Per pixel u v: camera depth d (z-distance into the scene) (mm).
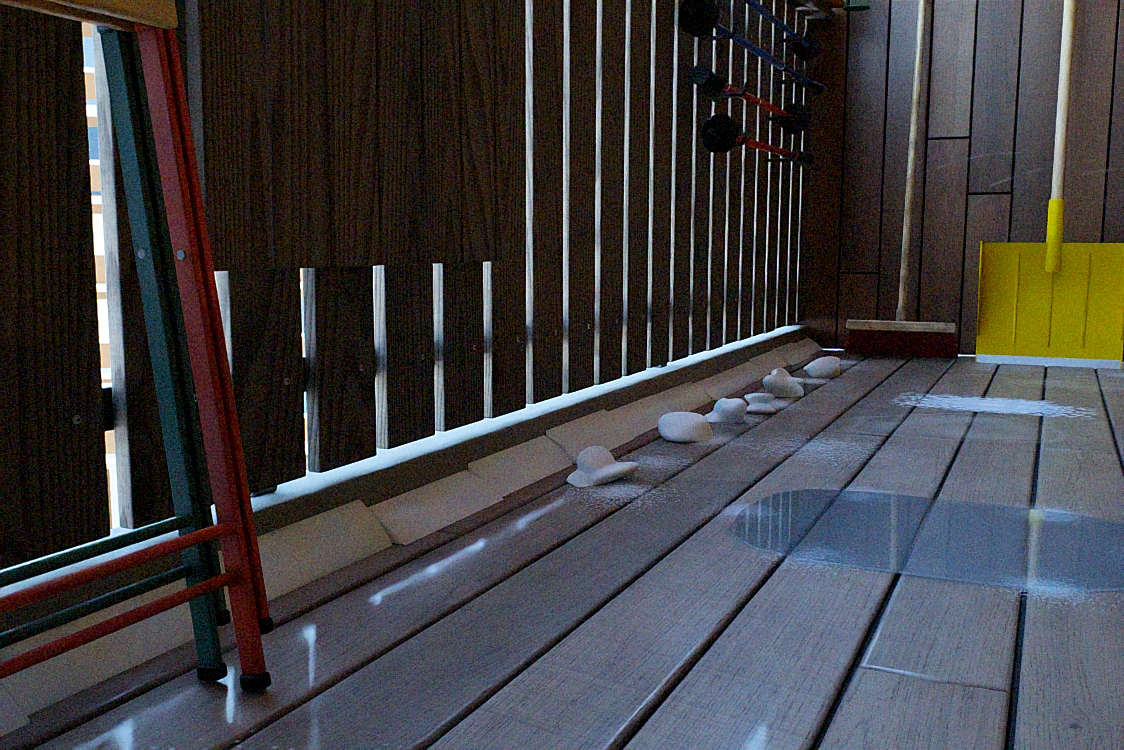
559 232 1728
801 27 3184
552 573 1129
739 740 755
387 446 1317
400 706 807
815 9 3125
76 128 873
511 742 750
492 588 1081
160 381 832
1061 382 2666
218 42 930
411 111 1210
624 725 777
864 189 3358
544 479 1572
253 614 825
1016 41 3128
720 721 784
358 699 819
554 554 1198
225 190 948
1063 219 2952
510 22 1410
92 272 896
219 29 930
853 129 3350
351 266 1128
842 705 811
